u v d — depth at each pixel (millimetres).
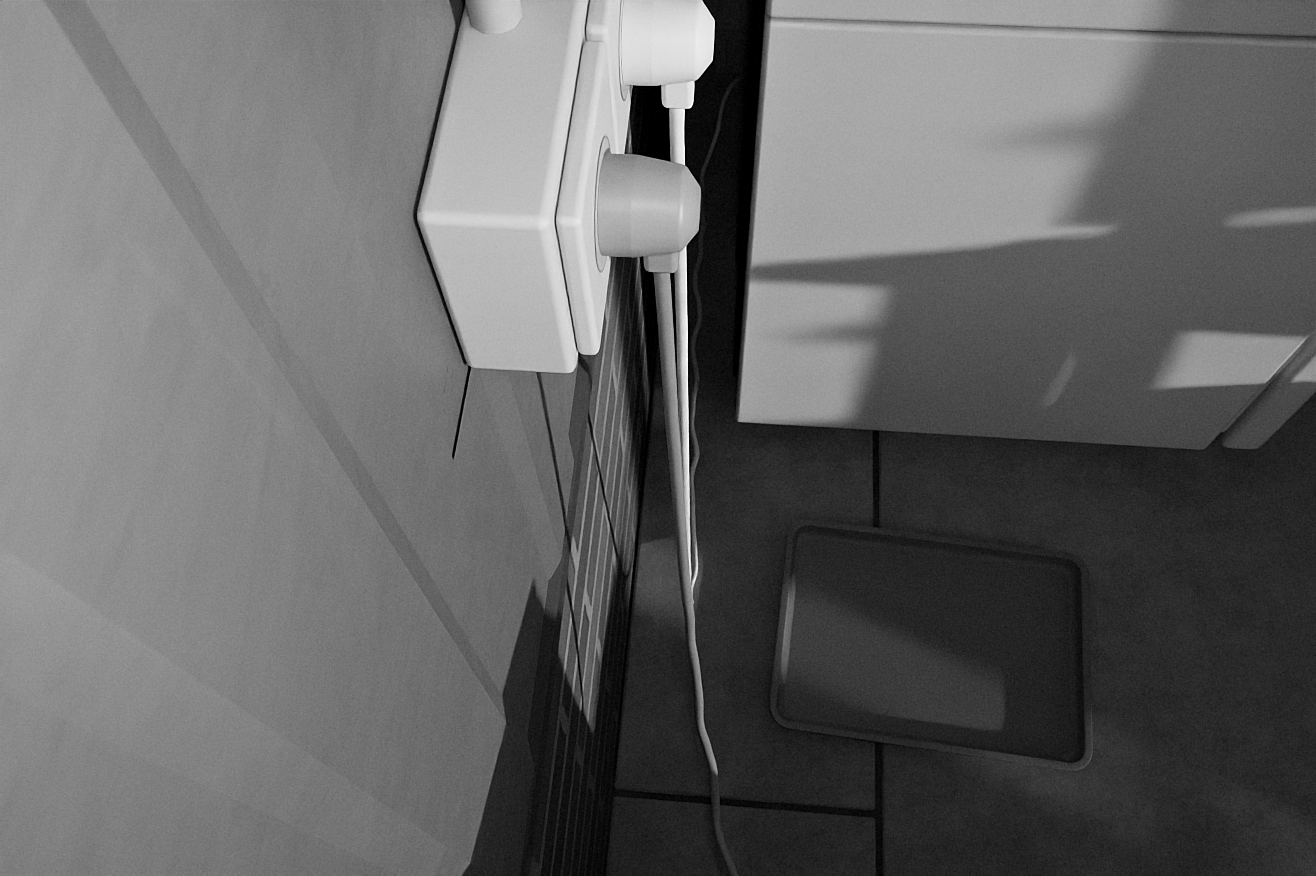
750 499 1396
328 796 297
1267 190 951
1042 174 957
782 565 1354
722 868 1196
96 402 173
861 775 1237
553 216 360
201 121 212
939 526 1372
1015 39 831
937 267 1086
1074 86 867
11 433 153
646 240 404
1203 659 1285
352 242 299
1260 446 1350
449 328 412
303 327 269
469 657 457
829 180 987
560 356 423
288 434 249
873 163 963
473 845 479
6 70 147
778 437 1436
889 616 1317
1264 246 1017
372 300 319
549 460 622
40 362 158
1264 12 791
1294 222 984
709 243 1583
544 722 663
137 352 184
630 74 448
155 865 212
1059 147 927
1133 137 910
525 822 616
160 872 214
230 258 224
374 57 311
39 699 172
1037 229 1022
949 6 809
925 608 1321
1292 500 1374
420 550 386
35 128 154
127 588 185
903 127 921
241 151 230
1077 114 892
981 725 1255
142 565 189
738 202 1616
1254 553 1343
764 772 1241
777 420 1391
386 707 337
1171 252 1036
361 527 304
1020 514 1376
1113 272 1069
